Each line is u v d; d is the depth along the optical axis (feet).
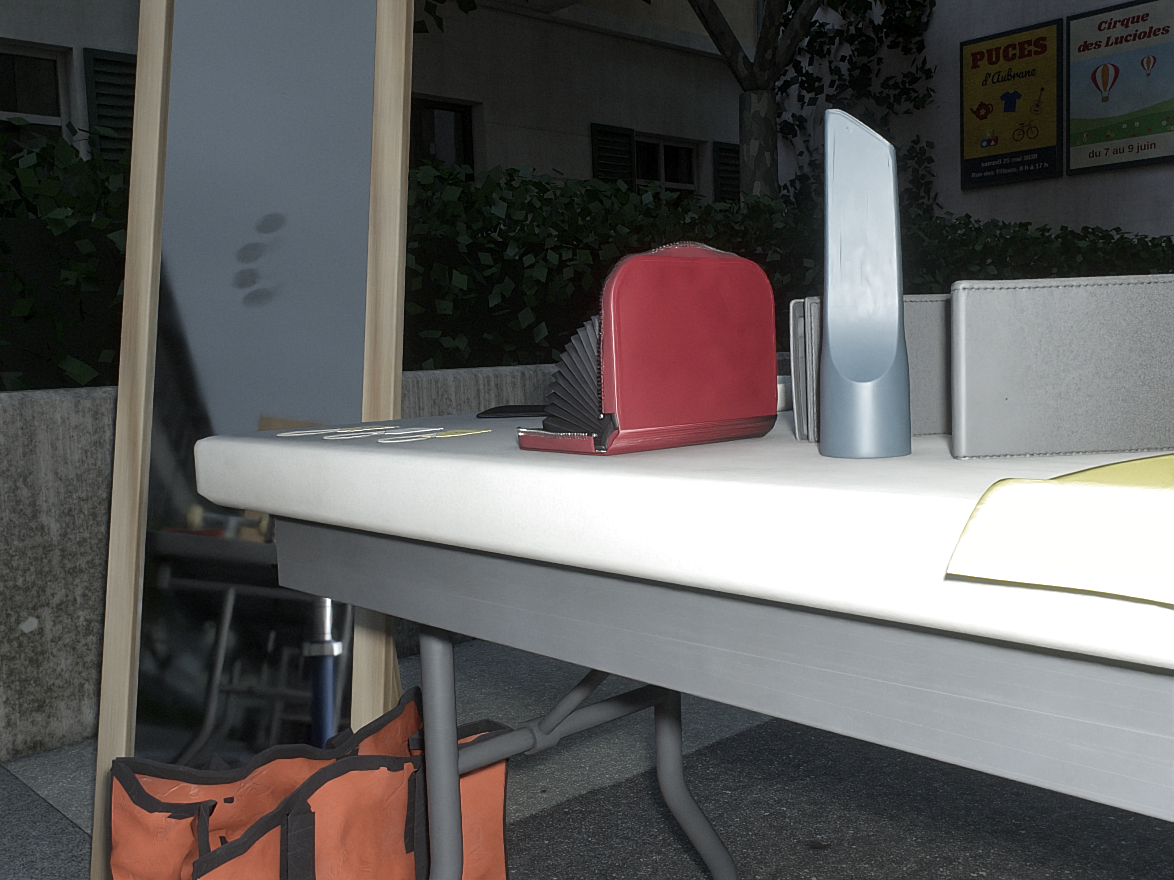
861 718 1.444
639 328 1.765
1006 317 1.521
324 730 4.222
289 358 4.423
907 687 1.391
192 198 4.631
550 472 1.647
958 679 1.339
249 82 4.605
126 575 4.506
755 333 1.938
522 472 1.691
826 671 1.478
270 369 4.443
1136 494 1.057
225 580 4.409
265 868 2.898
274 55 4.583
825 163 1.625
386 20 4.407
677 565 1.471
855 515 1.265
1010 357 1.526
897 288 1.609
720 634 1.607
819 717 1.493
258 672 4.327
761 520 1.363
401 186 4.333
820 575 1.307
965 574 1.088
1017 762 1.294
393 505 1.948
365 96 4.439
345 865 3.047
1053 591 1.106
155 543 4.520
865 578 1.263
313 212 4.457
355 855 3.080
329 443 2.254
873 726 1.432
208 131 4.641
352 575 2.328
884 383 1.596
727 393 1.897
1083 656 1.227
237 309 4.515
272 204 4.516
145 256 4.631
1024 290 1.517
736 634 1.585
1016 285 1.516
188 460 4.513
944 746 1.361
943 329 1.908
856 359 1.615
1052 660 1.253
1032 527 1.080
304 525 2.456
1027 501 1.108
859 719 1.447
